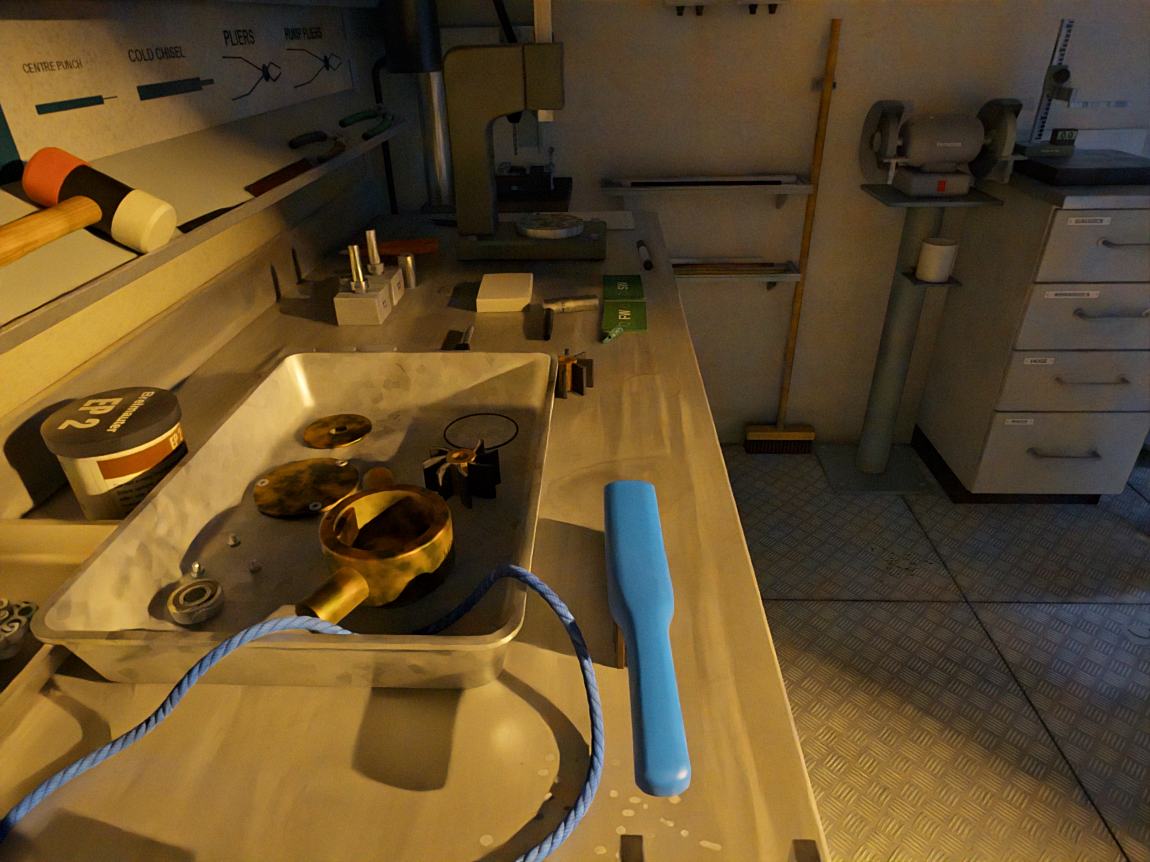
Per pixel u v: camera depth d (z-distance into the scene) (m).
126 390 0.636
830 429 2.417
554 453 0.694
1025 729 1.458
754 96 1.931
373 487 0.542
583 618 0.502
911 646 1.654
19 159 0.611
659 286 1.118
